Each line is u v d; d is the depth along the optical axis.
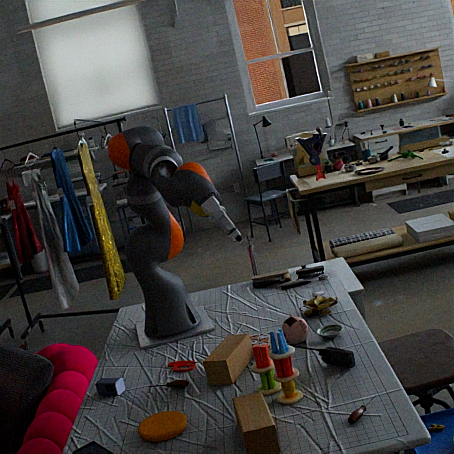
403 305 4.985
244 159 8.788
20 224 5.602
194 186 2.239
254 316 2.784
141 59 8.541
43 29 8.440
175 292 2.753
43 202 5.649
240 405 1.875
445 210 7.255
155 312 2.754
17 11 8.338
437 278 5.354
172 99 8.610
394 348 2.701
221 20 8.398
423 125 8.177
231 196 8.892
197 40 8.450
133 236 2.710
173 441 1.936
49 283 7.953
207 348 2.563
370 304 5.156
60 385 3.250
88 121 8.419
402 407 1.835
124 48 8.508
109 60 8.539
